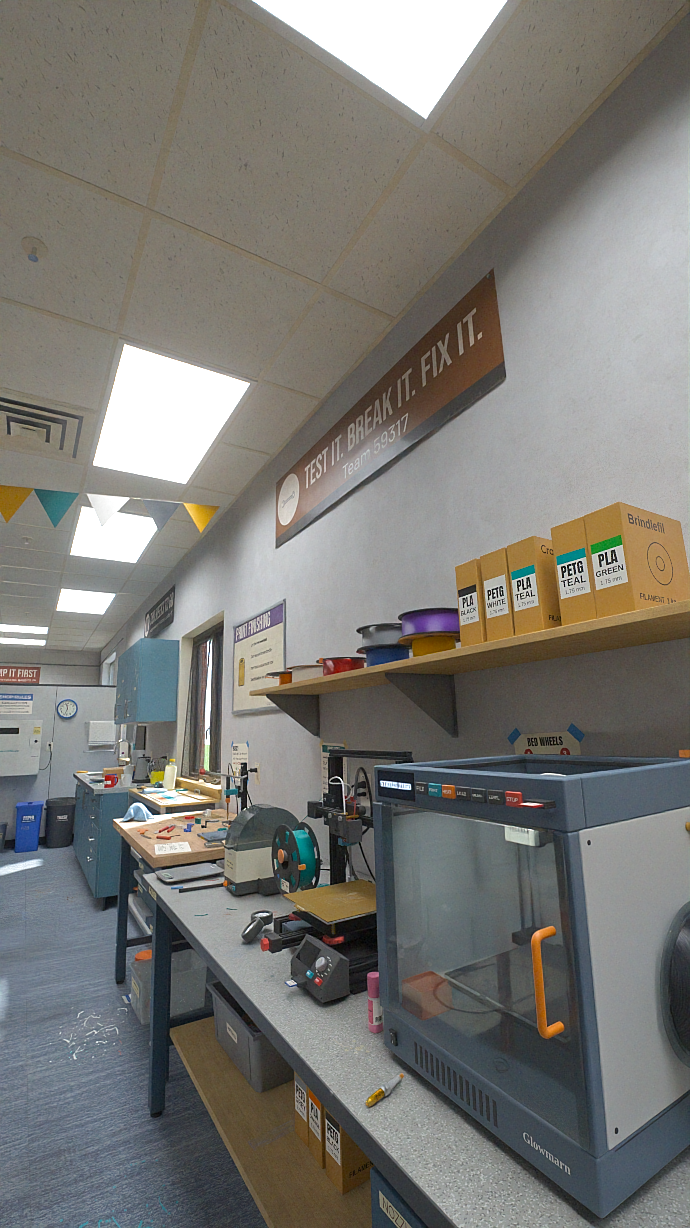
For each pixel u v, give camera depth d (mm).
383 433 2078
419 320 1957
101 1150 1624
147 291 1895
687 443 1083
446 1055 725
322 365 2329
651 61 1211
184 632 4580
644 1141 566
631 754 1128
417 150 1442
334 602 2323
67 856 5816
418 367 1923
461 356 1721
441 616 1410
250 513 3380
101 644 9284
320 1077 786
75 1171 1538
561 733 1281
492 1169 602
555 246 1427
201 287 1889
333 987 1004
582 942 575
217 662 4145
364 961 1077
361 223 1661
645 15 1145
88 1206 1414
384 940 857
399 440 1974
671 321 1131
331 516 2420
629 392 1205
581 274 1346
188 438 2863
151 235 1675
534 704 1361
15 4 1092
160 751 4983
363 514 2179
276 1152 1273
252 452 3045
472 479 1637
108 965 3016
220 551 3871
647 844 670
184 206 1584
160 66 1227
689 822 723
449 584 1686
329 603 2362
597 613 948
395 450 1988
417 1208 578
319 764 2309
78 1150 1623
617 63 1240
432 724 1695
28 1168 1545
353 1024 932
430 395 1842
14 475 3204
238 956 1237
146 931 3271
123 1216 1383
